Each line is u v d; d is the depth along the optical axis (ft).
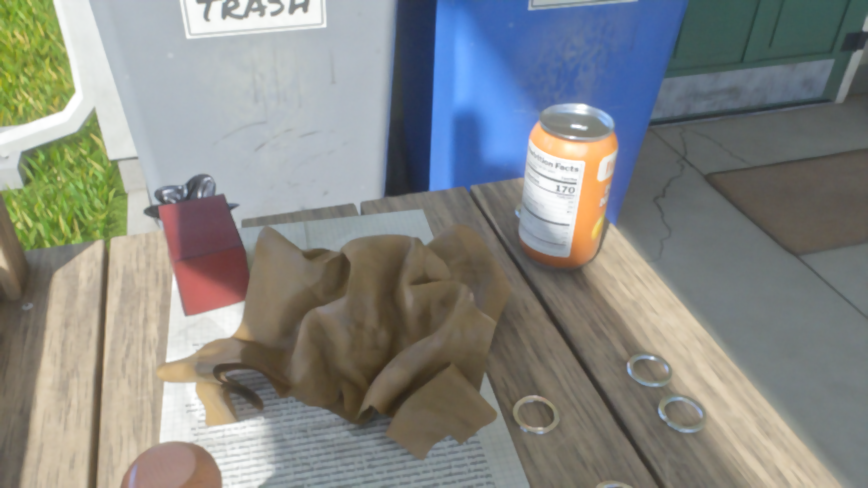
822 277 6.476
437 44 5.387
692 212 7.247
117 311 1.783
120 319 1.761
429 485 1.411
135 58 4.321
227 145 4.867
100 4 4.085
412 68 6.229
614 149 1.768
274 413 1.541
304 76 4.718
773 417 1.575
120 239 2.015
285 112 4.841
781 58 8.650
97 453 1.509
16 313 1.769
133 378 1.612
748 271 6.516
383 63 4.832
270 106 4.781
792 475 1.458
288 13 4.423
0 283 1.770
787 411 5.233
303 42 4.570
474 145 5.487
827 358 5.671
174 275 1.840
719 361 1.705
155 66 4.387
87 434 1.490
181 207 1.845
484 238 2.066
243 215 5.262
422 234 2.067
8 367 1.629
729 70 8.510
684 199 7.433
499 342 1.735
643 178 7.740
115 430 1.498
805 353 5.708
